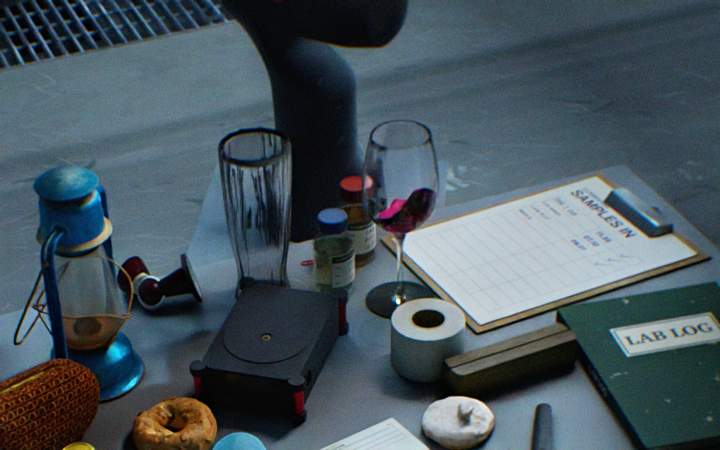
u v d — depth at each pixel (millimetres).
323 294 1803
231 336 1749
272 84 2090
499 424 1688
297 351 1721
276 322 1764
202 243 2208
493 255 1926
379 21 1950
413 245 1953
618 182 2047
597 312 1801
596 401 1707
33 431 1627
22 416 1607
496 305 1845
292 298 1801
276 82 2074
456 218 1998
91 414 1696
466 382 1707
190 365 1713
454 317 1743
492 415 1680
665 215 1981
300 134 2099
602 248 1923
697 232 1947
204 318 1871
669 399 1674
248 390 1714
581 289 1860
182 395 1760
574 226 1964
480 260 1919
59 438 1665
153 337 1848
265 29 2032
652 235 1932
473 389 1718
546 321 1825
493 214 1997
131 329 1863
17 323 1886
